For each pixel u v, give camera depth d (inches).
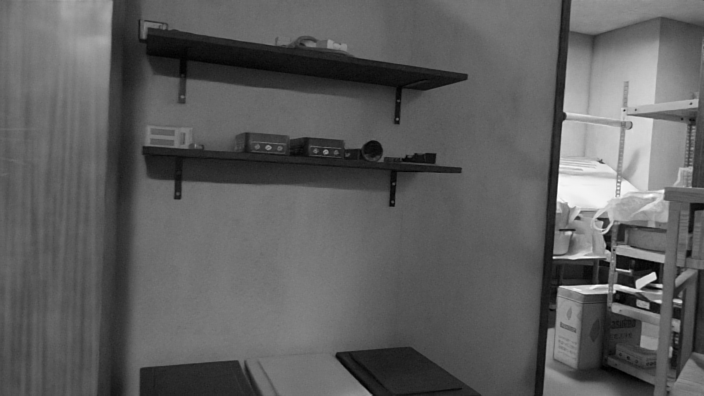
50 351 32.60
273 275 59.35
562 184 167.74
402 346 66.05
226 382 50.32
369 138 62.76
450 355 68.79
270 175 58.57
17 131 31.29
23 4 31.04
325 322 62.01
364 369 56.62
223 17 55.74
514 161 70.83
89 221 32.99
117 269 53.29
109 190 37.25
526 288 72.81
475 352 70.23
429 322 67.31
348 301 62.95
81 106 32.47
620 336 113.63
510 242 71.35
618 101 189.80
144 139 53.54
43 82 31.64
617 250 108.94
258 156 48.63
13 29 30.92
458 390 52.37
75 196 32.62
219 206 56.70
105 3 32.63
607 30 193.93
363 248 63.29
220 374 52.19
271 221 58.91
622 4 165.99
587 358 110.40
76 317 33.03
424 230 66.27
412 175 65.20
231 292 57.70
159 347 55.23
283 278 59.80
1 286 31.43
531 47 70.80
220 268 57.11
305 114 59.67
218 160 56.38
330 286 61.99
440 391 51.87
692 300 64.00
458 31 66.47
